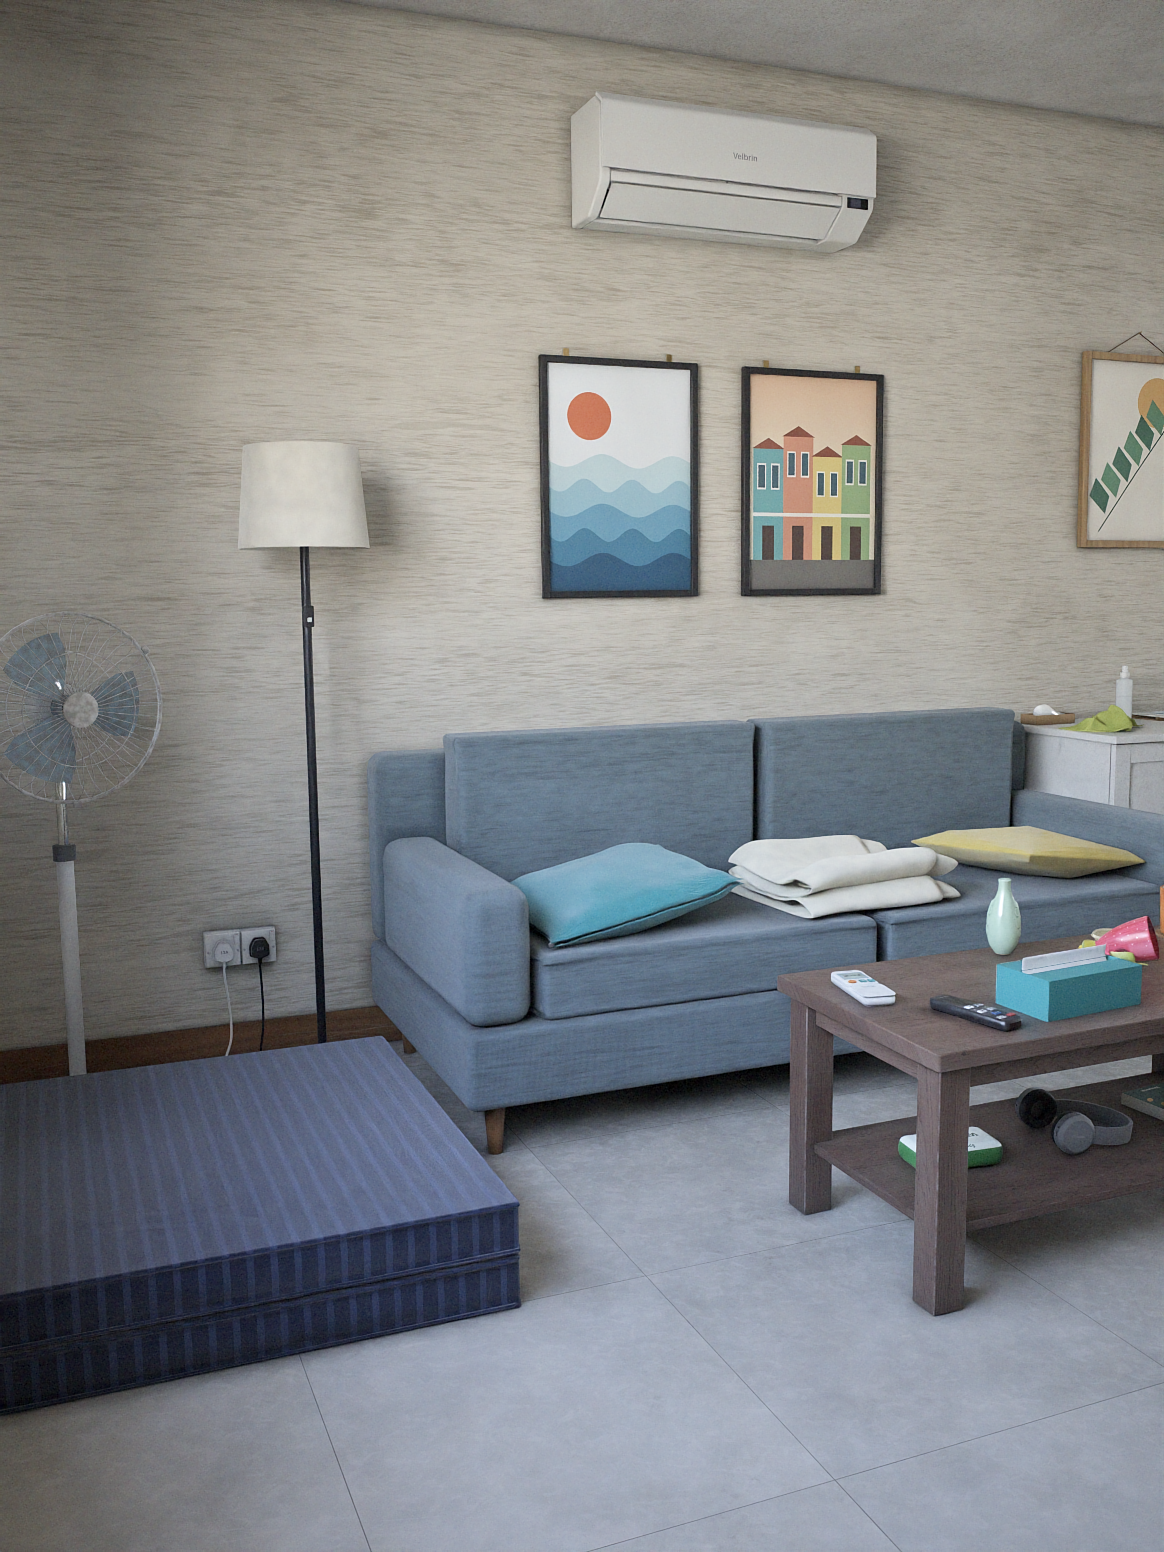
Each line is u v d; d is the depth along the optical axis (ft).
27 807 10.564
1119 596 14.344
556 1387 6.619
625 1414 6.392
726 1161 9.256
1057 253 13.566
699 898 9.747
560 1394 6.560
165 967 11.095
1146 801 12.754
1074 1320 7.162
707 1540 5.522
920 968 8.558
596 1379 6.684
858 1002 7.863
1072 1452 6.054
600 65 11.601
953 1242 7.208
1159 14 11.116
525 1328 7.162
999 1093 10.443
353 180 10.947
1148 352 14.129
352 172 10.937
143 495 10.625
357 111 10.897
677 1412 6.403
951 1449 6.091
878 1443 6.144
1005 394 13.521
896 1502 5.738
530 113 11.423
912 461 13.204
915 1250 7.338
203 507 10.803
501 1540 5.537
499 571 11.775
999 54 11.947
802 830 12.051
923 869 10.547
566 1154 9.405
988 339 13.374
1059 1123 8.147
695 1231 8.239
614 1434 6.239
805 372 12.581
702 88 11.969
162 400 10.598
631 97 11.126
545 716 12.083
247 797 11.189
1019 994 7.637
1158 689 14.687
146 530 10.662
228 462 10.835
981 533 13.599
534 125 11.447
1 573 10.308
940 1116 7.080
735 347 12.368
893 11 11.043
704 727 11.568
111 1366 6.577
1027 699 14.043
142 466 10.598
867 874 10.282
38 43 9.990
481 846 10.947
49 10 9.992
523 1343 7.017
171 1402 6.520
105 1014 10.959
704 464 12.384
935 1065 6.972
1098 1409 6.372
